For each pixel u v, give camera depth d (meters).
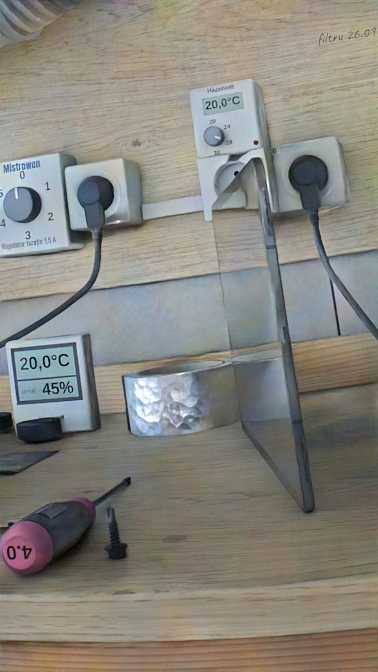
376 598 0.298
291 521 0.392
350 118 0.879
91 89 0.942
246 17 0.927
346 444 0.551
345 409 0.687
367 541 0.344
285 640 0.339
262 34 0.919
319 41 0.905
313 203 0.804
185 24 0.939
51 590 0.326
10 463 0.621
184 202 0.880
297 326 0.857
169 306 0.887
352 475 0.465
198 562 0.347
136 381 0.705
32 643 0.358
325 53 0.901
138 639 0.310
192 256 0.877
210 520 0.413
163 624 0.310
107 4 0.963
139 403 0.700
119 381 0.850
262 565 0.333
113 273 0.889
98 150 0.924
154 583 0.325
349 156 0.870
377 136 0.870
